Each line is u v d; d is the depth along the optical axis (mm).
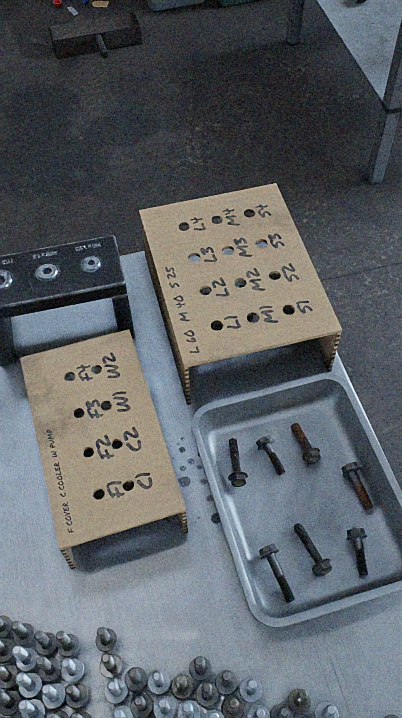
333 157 2176
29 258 684
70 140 2241
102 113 2310
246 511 633
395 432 1656
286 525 625
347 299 1874
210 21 2582
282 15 2594
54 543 623
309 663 566
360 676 560
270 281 689
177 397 702
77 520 577
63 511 581
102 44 2385
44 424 626
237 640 576
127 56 2476
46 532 629
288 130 2248
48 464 605
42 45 2519
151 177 2143
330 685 557
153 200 2089
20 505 643
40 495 648
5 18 2613
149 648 574
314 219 2035
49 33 2558
